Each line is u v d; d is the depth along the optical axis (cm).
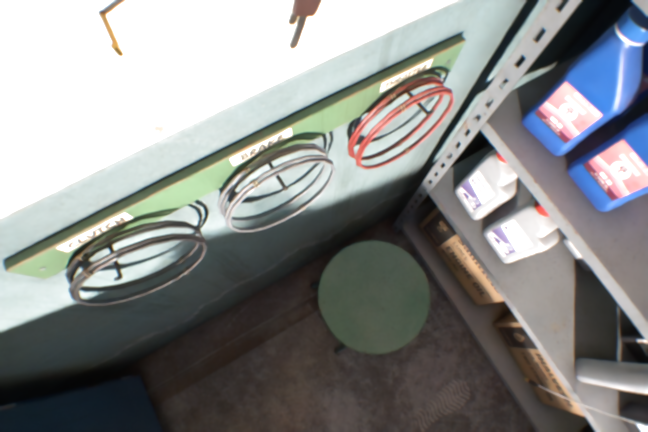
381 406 121.5
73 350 76.1
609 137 63.2
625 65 44.6
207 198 49.4
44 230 36.3
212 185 43.9
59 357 75.2
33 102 22.1
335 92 43.2
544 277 89.3
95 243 39.2
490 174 78.1
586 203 59.2
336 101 42.7
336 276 90.2
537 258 90.9
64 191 33.0
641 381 63.9
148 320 87.1
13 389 77.4
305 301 132.7
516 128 63.6
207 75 28.0
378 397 122.4
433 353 126.9
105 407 91.6
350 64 39.8
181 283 75.7
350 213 102.0
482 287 111.0
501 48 57.6
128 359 114.9
